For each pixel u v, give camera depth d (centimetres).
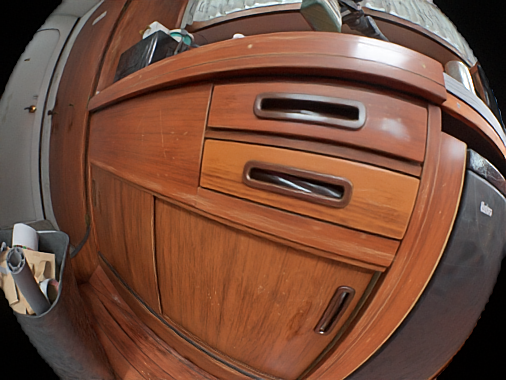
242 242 28.1
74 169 56.0
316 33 14.5
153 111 30.6
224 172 23.8
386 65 12.0
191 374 36.1
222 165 23.8
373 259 17.2
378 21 36.7
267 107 21.4
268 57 17.5
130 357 34.0
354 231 18.1
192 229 32.8
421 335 12.4
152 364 35.1
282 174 21.8
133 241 42.5
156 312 43.7
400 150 14.1
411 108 12.7
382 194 15.6
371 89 15.1
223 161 23.7
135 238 41.6
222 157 23.7
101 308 48.2
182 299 38.5
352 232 18.2
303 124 18.5
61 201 65.5
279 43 16.6
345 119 16.1
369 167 16.0
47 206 81.6
